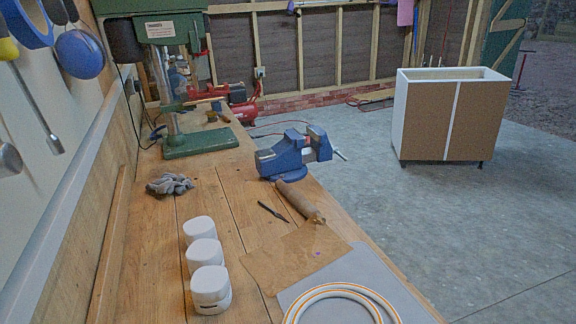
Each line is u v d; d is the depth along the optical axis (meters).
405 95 2.782
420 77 3.179
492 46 4.216
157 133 1.901
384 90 4.873
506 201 2.525
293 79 4.655
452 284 1.842
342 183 2.885
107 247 0.777
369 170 3.072
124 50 1.361
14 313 0.362
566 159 3.076
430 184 2.799
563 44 8.799
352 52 4.813
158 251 0.874
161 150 1.677
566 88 5.147
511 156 3.184
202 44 4.045
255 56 4.292
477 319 1.641
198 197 1.107
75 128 0.688
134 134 1.701
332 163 3.236
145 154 1.642
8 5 0.413
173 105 1.551
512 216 2.357
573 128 3.721
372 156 3.332
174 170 1.469
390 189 2.759
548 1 9.253
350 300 0.702
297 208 1.002
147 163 1.548
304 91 4.688
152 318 0.688
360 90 5.019
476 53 4.186
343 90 4.905
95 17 1.336
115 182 1.067
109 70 1.390
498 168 2.987
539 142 3.434
